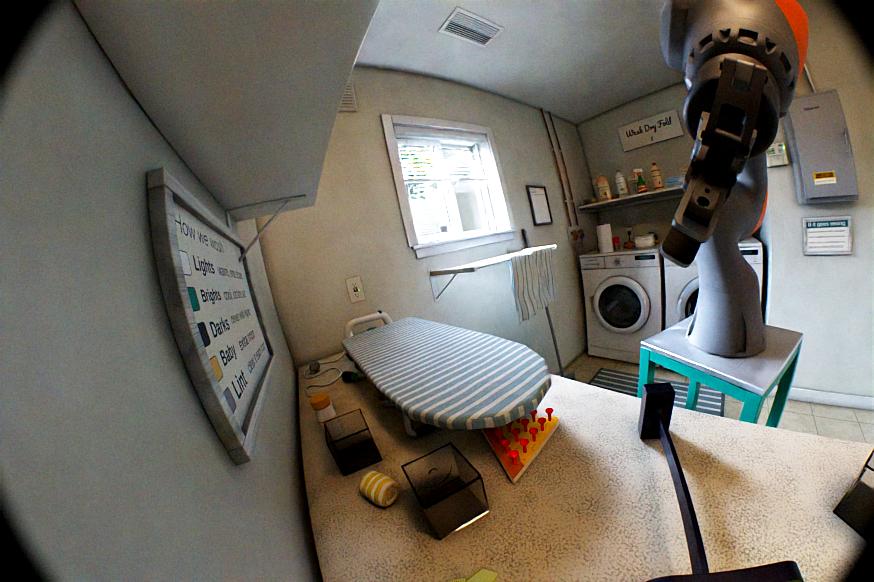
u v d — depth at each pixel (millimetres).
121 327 89
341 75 196
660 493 188
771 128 66
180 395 138
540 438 347
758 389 264
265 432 311
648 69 1157
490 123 1557
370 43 897
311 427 515
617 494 216
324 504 292
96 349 64
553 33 938
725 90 58
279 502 229
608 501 212
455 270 1118
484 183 1662
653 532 150
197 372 165
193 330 168
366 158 1120
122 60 56
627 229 2193
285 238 948
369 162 1130
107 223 82
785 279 676
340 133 1040
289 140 283
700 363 421
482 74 1332
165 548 50
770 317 778
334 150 1033
